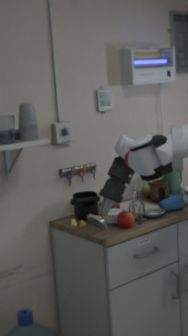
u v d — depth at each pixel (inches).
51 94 79.46
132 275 73.65
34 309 81.59
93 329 76.14
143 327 76.44
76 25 81.30
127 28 88.70
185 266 81.54
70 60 81.23
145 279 75.62
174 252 79.50
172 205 81.31
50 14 77.27
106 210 65.00
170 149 53.97
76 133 83.58
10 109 74.88
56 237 80.48
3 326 77.99
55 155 81.20
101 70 85.75
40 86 77.95
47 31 77.77
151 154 55.26
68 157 82.99
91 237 71.99
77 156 84.22
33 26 76.02
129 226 73.54
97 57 84.87
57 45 79.26
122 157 63.47
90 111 85.08
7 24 73.11
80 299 77.73
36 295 81.56
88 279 74.86
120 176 64.46
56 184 81.93
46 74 78.46
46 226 81.47
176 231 79.29
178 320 81.97
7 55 73.63
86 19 82.51
